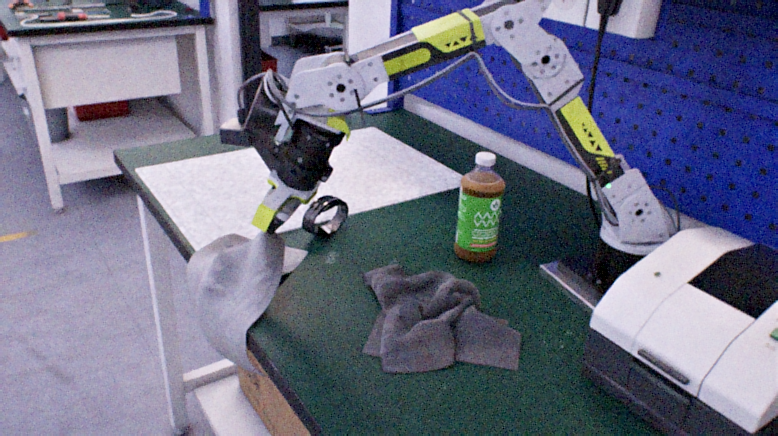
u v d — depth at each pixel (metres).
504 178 1.349
